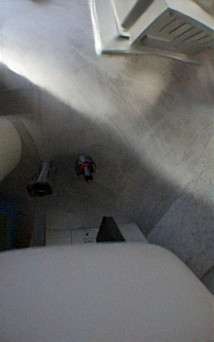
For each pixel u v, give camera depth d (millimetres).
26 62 102
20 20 77
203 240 137
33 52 100
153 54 131
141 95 149
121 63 131
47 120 129
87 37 111
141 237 167
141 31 90
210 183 173
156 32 89
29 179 139
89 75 127
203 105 180
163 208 214
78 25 102
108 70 130
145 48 123
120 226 190
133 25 95
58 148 140
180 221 187
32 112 121
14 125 119
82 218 174
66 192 157
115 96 141
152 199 199
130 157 167
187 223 174
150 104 155
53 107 127
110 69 130
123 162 166
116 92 140
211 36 74
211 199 159
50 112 127
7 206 129
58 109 129
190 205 186
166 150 180
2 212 116
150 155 175
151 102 155
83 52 116
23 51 96
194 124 184
